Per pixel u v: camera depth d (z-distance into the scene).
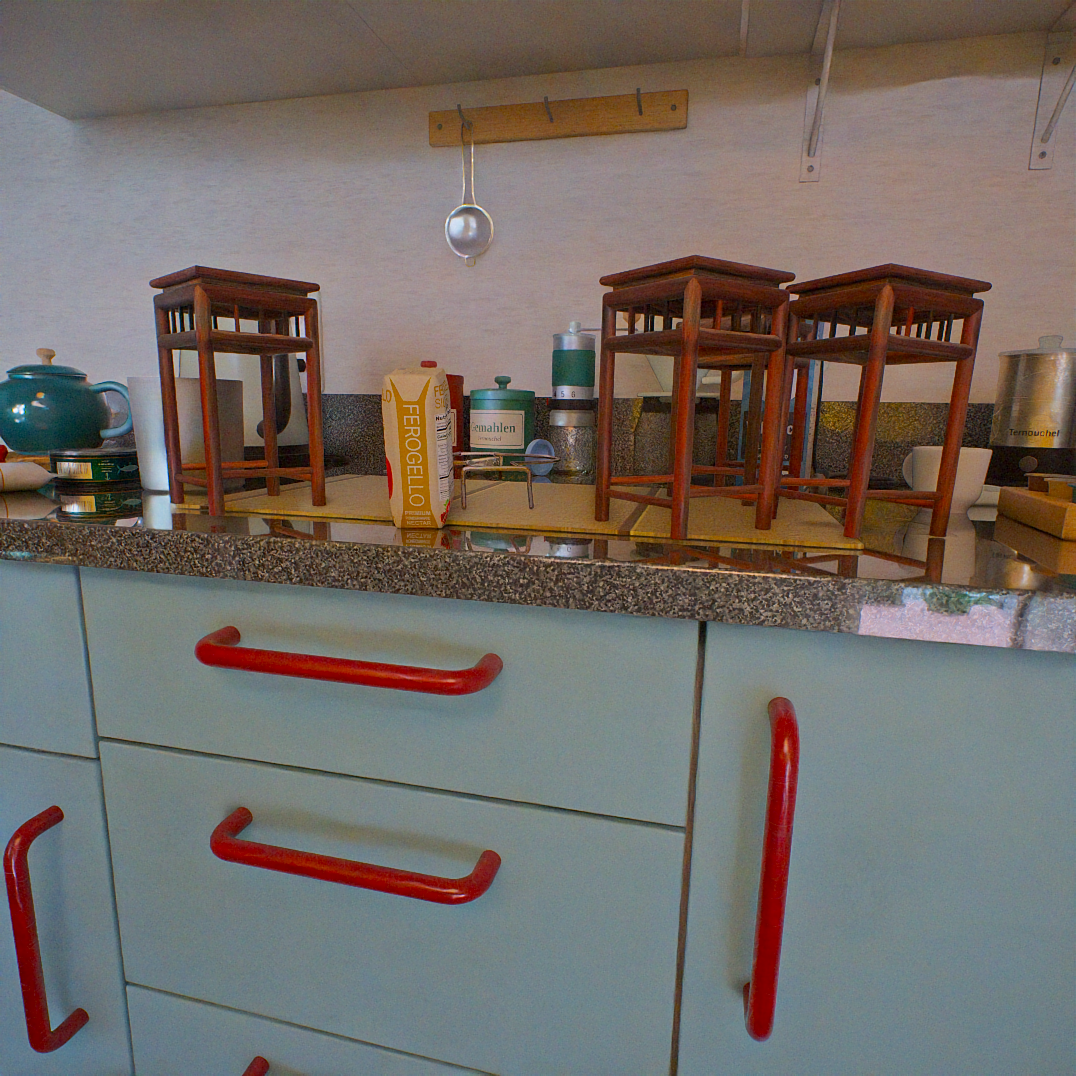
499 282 1.014
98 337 1.196
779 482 0.521
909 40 0.835
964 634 0.355
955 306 0.448
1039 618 0.345
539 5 0.786
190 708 0.510
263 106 1.051
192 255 1.125
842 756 0.401
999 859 0.390
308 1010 0.536
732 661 0.407
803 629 0.394
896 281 0.434
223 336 0.484
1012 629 0.349
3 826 0.580
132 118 1.107
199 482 0.512
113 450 0.748
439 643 0.451
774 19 0.796
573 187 0.965
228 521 0.500
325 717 0.483
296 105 1.039
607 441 0.494
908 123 0.858
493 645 0.442
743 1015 0.447
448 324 1.044
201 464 0.565
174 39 0.874
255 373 0.825
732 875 0.431
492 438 0.926
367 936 0.509
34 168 1.166
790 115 0.887
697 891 0.439
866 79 0.860
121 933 0.570
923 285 0.442
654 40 0.855
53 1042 0.565
